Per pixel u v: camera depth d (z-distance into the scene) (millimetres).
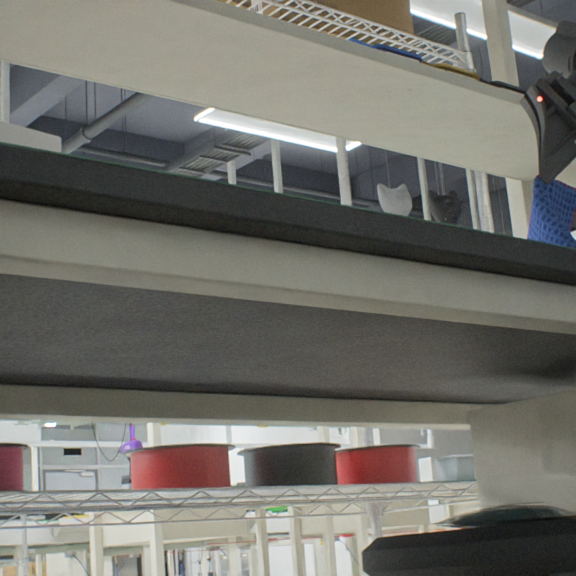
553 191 1356
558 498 1554
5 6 1386
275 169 9503
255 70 1631
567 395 1561
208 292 841
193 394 1566
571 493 1538
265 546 5299
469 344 1371
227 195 798
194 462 1913
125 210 764
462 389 1757
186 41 1523
